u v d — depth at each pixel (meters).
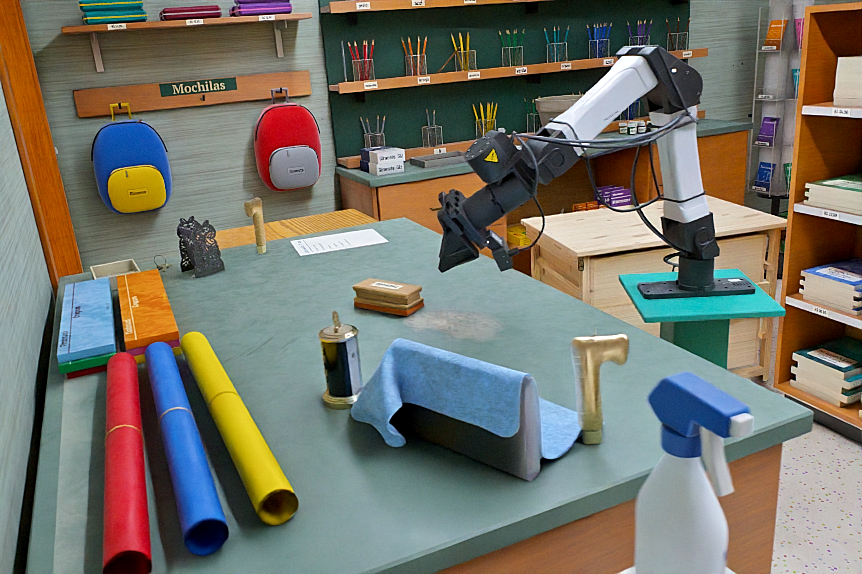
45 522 0.765
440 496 0.759
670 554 0.556
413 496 0.762
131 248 3.024
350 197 3.199
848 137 2.482
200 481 0.745
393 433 0.829
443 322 1.220
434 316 1.250
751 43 4.104
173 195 3.038
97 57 2.783
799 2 3.694
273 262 1.642
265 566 0.675
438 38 3.316
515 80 3.532
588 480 0.767
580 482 0.764
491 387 0.758
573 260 2.597
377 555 0.678
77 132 2.831
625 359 0.796
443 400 0.813
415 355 0.828
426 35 3.174
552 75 3.609
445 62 3.360
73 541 0.731
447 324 1.210
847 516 2.115
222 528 0.708
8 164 1.377
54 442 0.927
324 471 0.819
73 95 2.793
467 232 1.191
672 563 0.557
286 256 1.682
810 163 2.439
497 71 3.324
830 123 2.428
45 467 0.871
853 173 2.540
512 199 1.152
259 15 2.808
